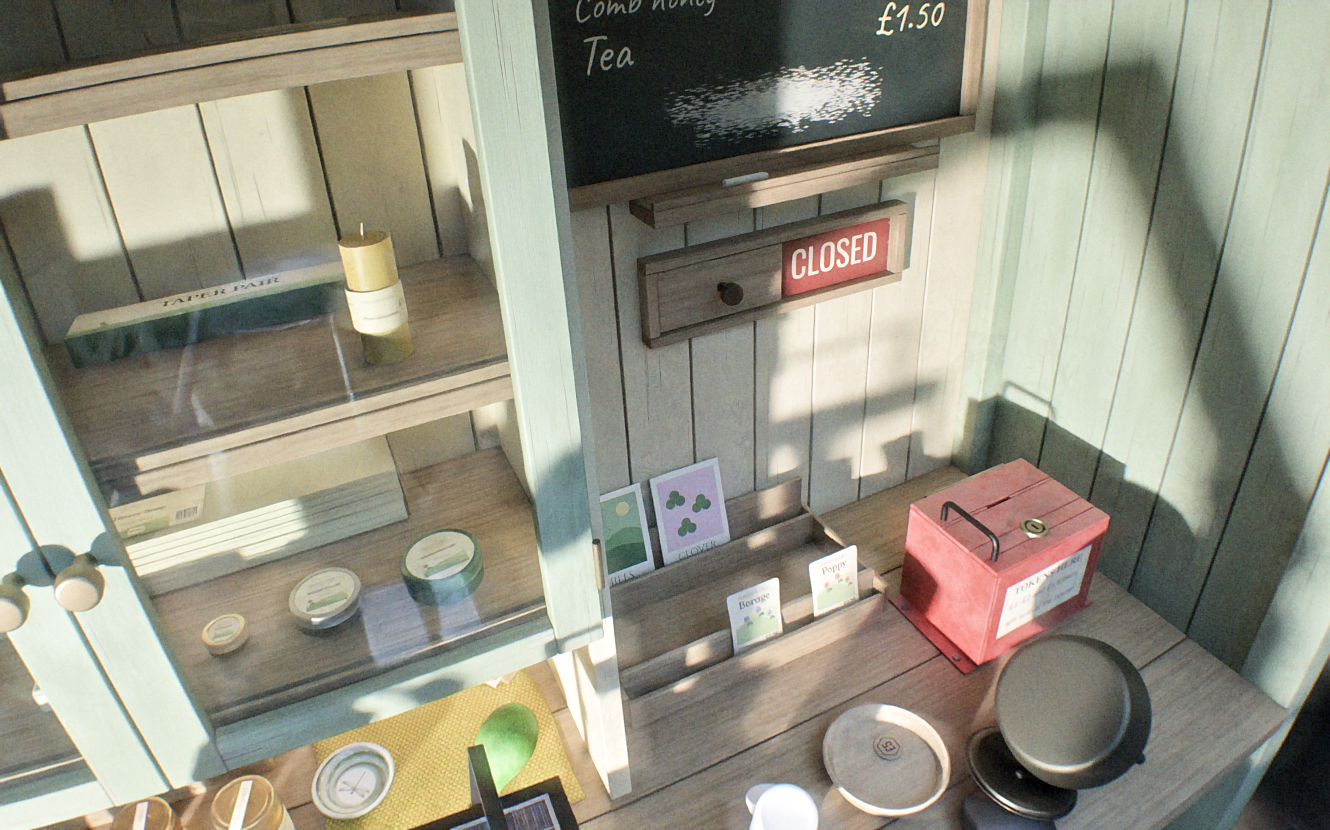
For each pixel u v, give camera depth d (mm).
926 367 1234
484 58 487
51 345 722
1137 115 932
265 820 748
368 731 949
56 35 636
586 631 707
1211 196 868
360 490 818
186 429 569
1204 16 822
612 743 816
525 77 502
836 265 1067
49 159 668
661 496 1084
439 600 731
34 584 491
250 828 736
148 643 540
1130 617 1011
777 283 1024
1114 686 757
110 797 576
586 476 669
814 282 1063
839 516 1252
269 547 797
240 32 582
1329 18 699
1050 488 1025
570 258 587
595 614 703
